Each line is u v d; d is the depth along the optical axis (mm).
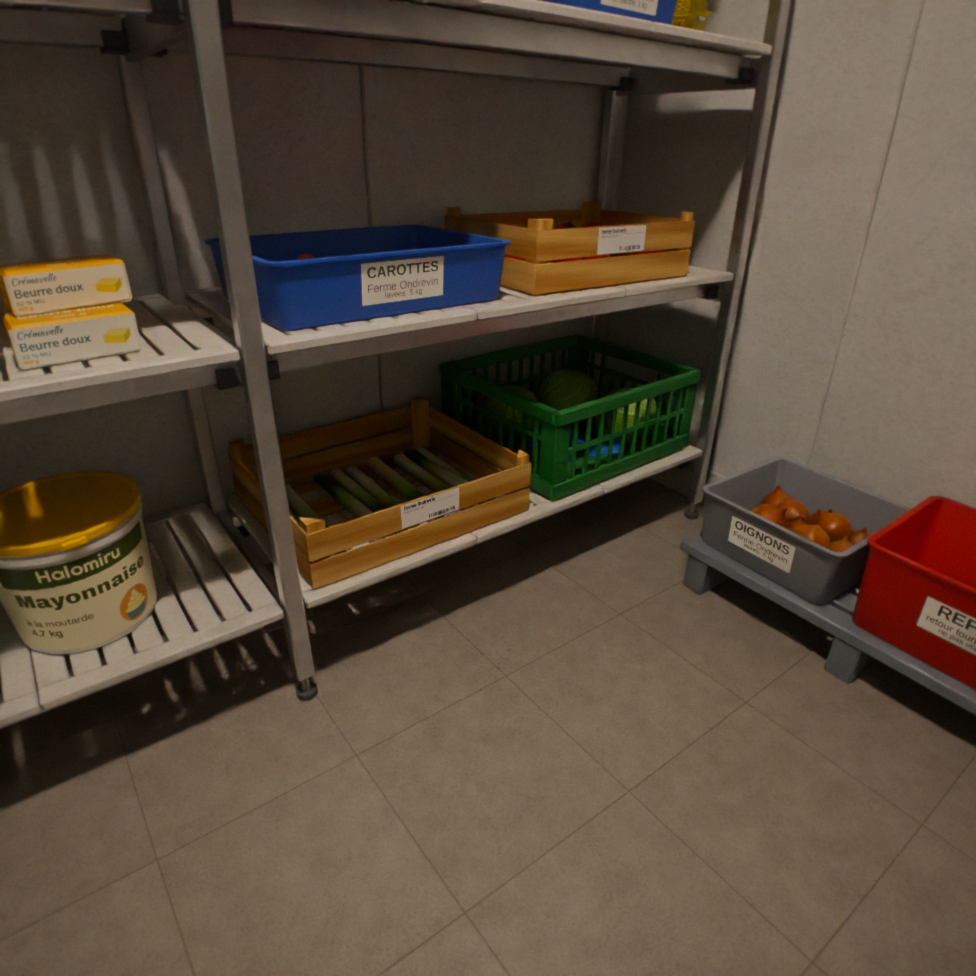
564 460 1311
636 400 1377
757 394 1544
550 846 888
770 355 1489
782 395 1493
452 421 1446
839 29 1186
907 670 1058
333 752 1023
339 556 1068
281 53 1034
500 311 1050
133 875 839
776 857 874
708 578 1385
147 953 755
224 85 699
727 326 1444
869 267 1265
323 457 1432
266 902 813
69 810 920
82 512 906
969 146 1079
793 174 1333
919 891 829
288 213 1223
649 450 1487
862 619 1123
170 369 783
